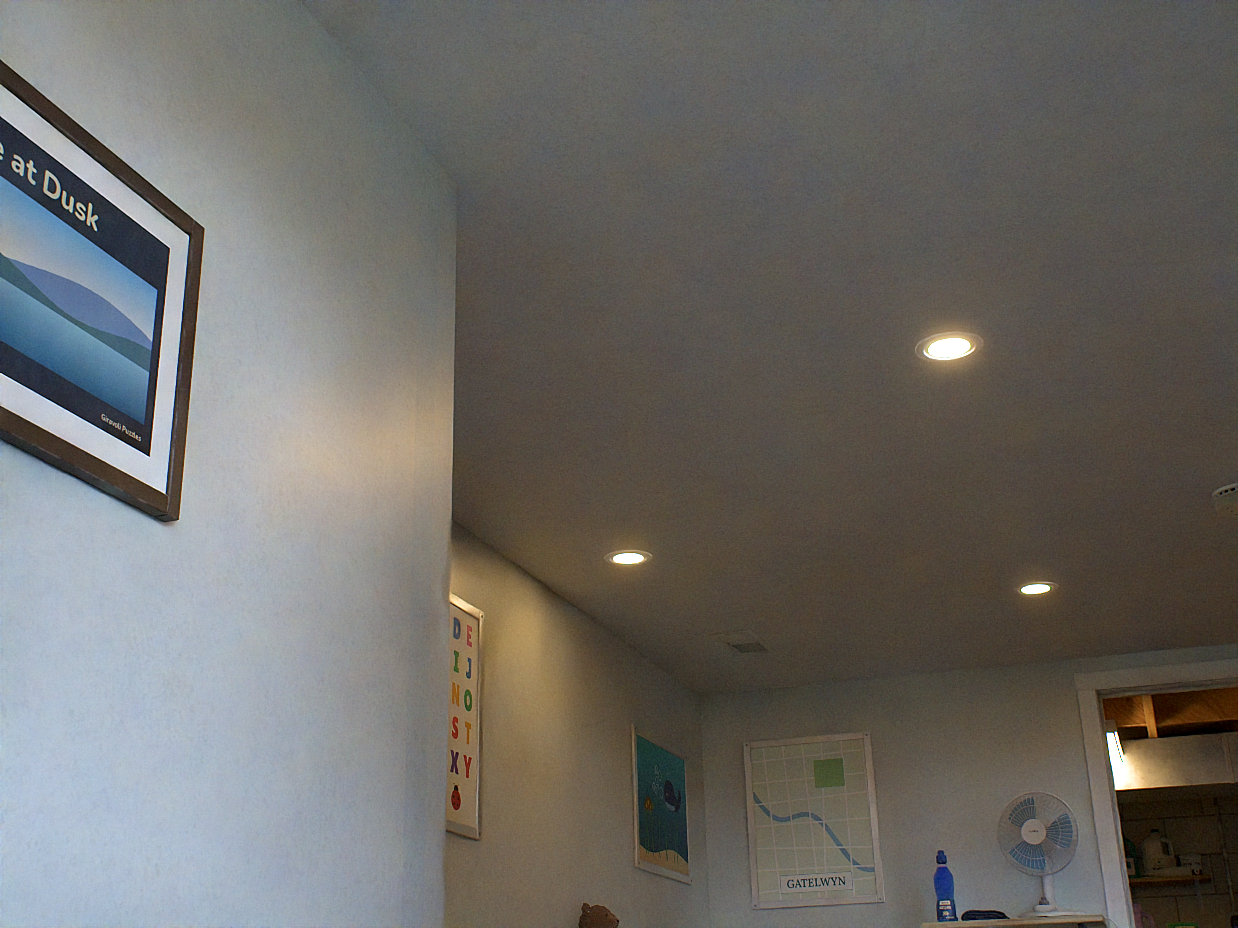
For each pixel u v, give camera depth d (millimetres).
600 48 2078
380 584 1948
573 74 2131
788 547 4104
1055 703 5288
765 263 2645
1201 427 3385
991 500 3795
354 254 2012
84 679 1380
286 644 1713
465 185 2390
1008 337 2940
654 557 4158
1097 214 2520
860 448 3453
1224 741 7055
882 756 5421
